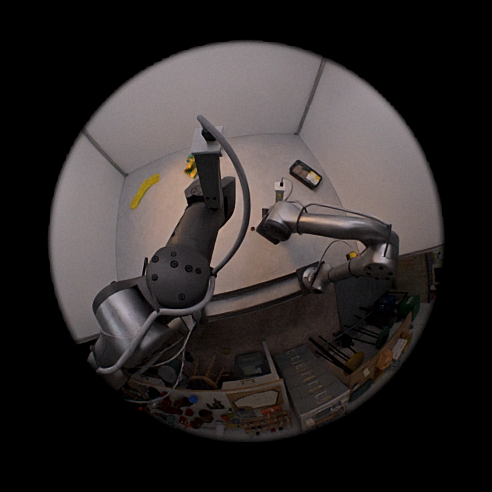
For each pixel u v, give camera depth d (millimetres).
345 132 441
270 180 711
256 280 588
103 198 492
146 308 90
